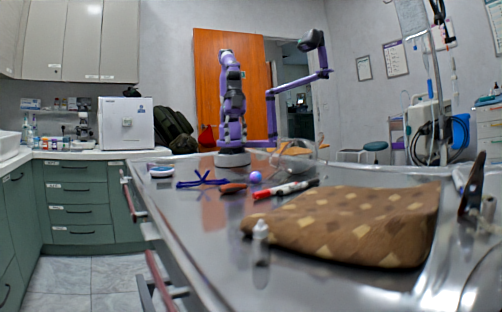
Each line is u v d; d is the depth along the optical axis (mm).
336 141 3383
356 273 196
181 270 260
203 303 188
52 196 1448
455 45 1955
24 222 1072
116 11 2242
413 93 2443
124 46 2197
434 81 2191
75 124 2151
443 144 547
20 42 1825
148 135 1928
